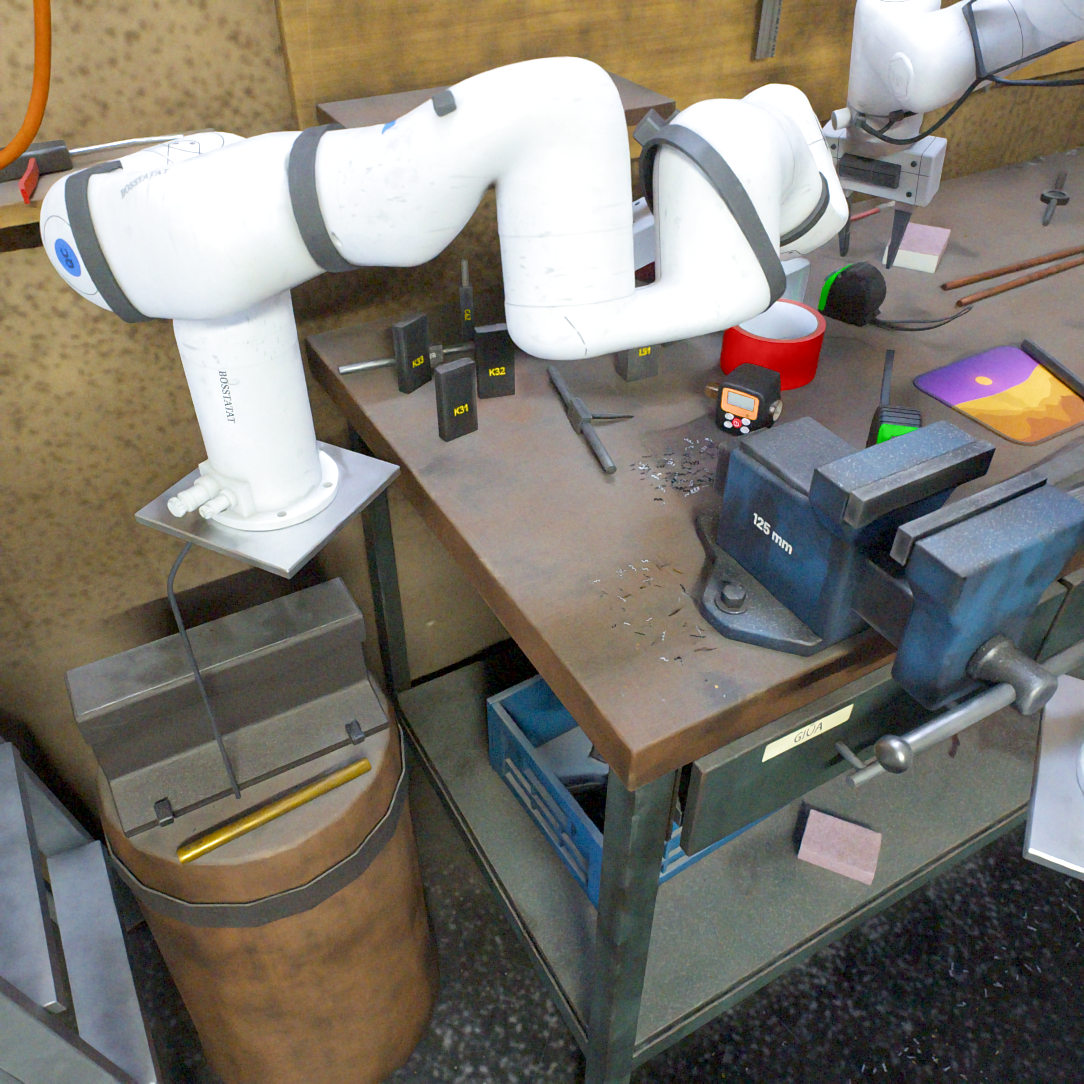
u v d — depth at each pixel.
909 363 1.110
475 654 1.681
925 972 1.436
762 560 0.776
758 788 0.852
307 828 0.962
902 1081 1.321
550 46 1.087
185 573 1.279
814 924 1.267
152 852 0.943
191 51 0.941
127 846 0.956
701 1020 1.206
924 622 0.637
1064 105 1.647
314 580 1.399
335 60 0.980
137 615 1.279
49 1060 0.936
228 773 0.960
